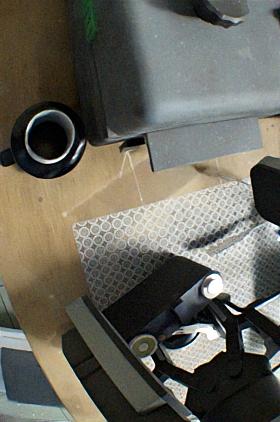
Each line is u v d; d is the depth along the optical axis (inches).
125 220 12.05
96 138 9.53
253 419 5.55
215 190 13.38
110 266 11.92
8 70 10.15
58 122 8.48
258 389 6.52
